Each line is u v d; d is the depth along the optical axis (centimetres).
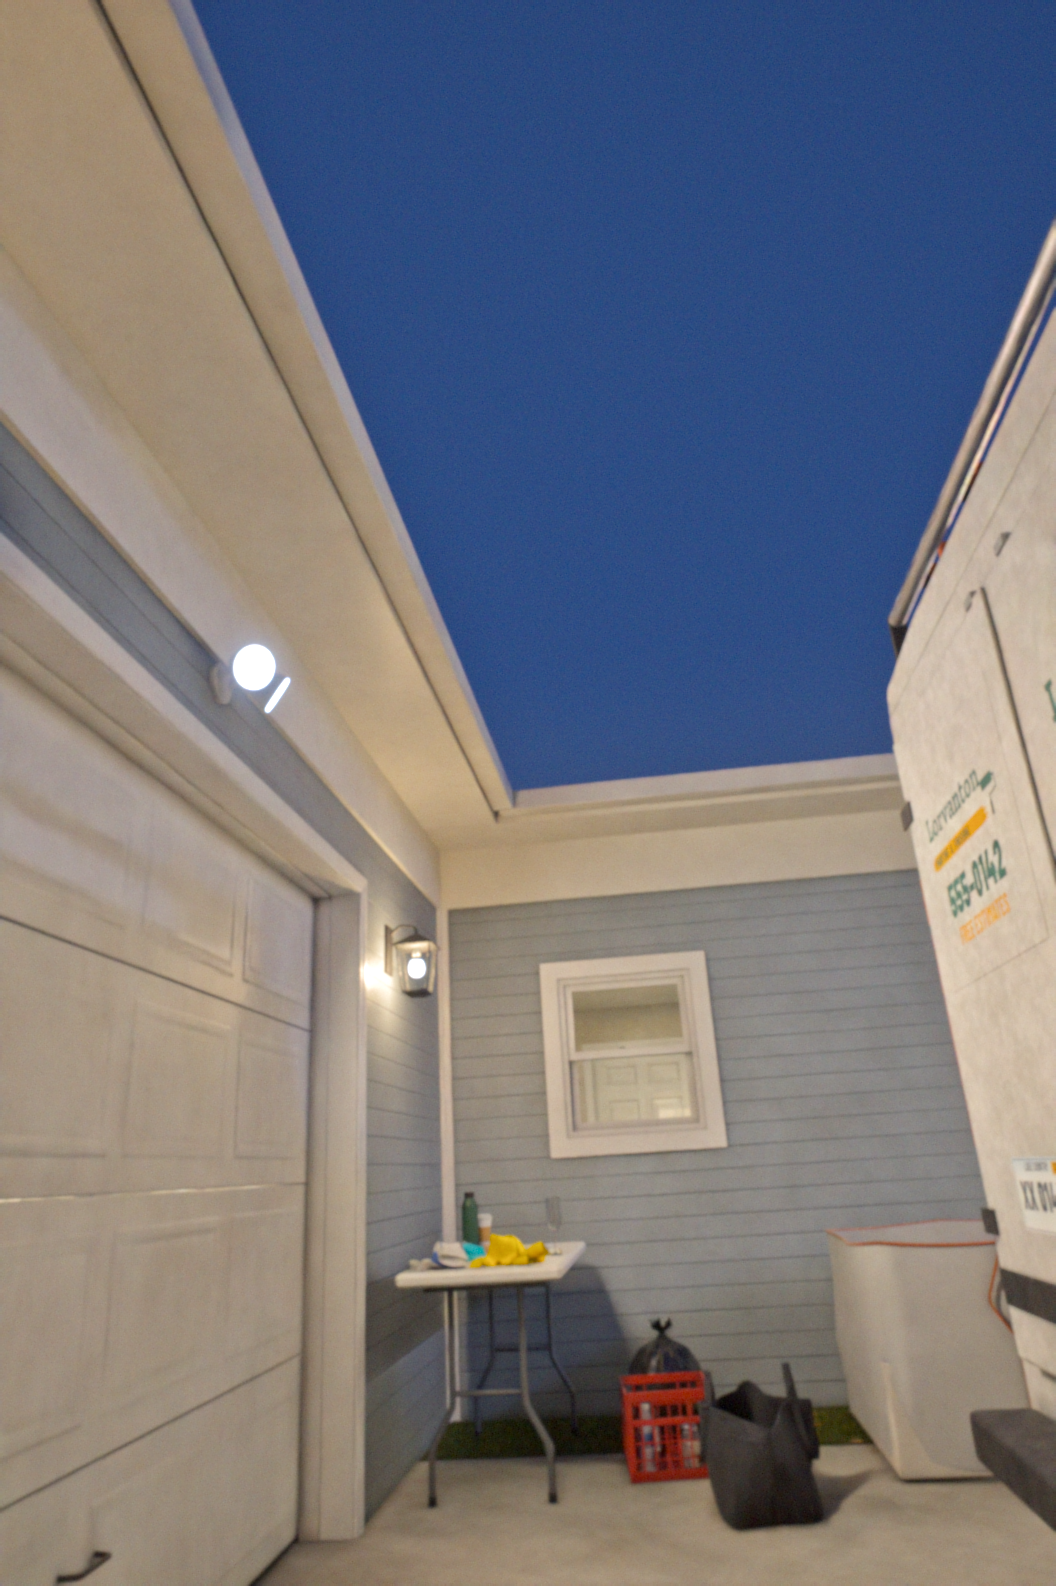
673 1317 462.1
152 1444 235.9
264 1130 320.8
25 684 214.9
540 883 542.2
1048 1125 200.0
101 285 198.0
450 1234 484.2
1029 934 199.9
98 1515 211.6
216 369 220.0
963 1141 474.4
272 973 340.7
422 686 367.6
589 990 521.7
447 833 526.1
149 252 191.7
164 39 159.1
